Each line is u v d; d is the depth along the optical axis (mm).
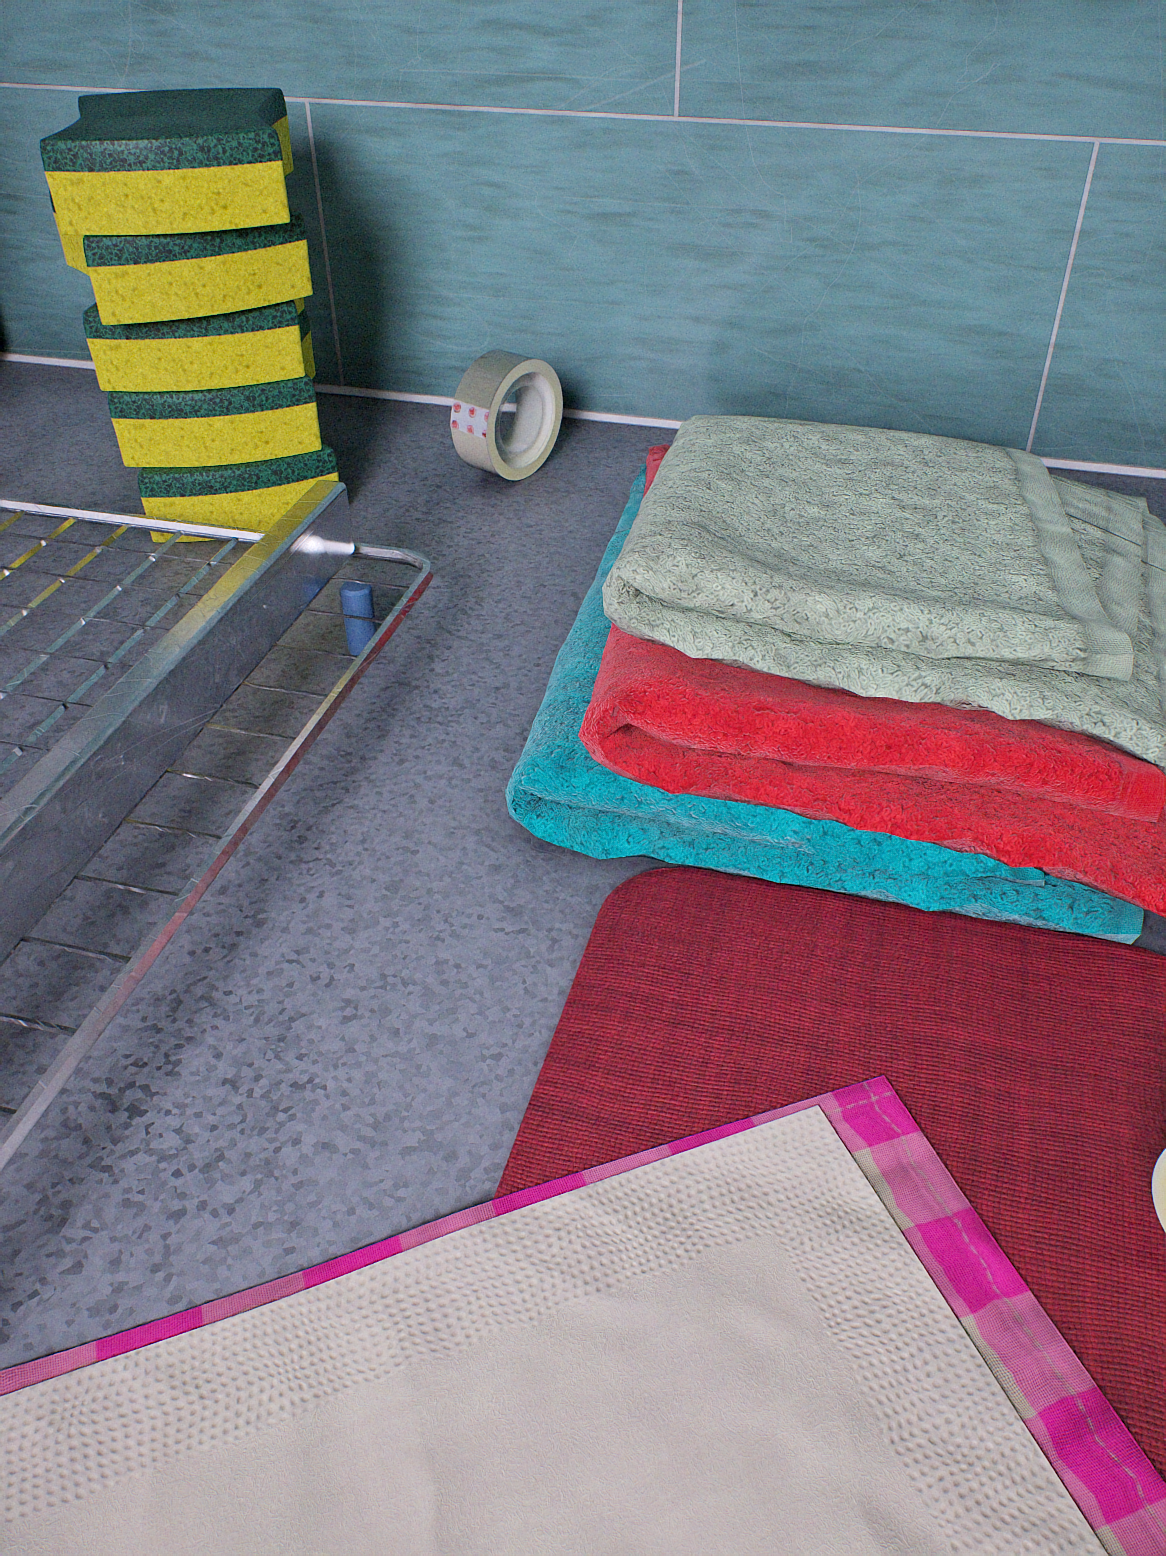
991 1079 267
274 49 494
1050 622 317
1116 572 366
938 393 507
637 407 544
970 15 428
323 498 377
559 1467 204
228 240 403
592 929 306
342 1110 265
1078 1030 277
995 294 479
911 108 449
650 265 506
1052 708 310
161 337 423
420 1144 258
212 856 287
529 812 326
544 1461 205
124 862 326
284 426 450
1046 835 294
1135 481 500
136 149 375
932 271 480
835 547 358
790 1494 201
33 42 517
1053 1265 234
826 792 299
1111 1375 217
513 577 442
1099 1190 246
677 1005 284
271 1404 214
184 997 290
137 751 298
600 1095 264
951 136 451
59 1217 245
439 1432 208
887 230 475
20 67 525
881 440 415
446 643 408
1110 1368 218
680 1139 254
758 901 310
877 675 321
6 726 373
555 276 519
